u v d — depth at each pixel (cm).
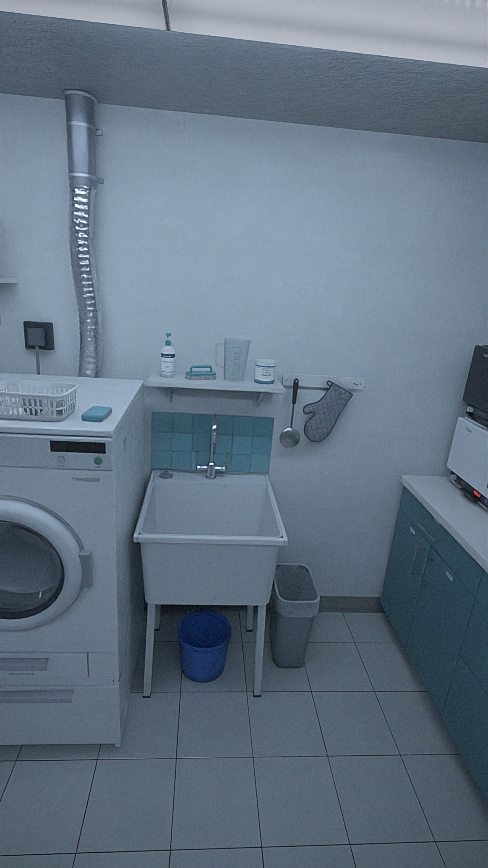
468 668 175.2
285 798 167.6
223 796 166.8
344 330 213.0
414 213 198.1
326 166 189.9
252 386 198.7
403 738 193.4
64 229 191.4
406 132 185.1
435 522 204.0
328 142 187.0
